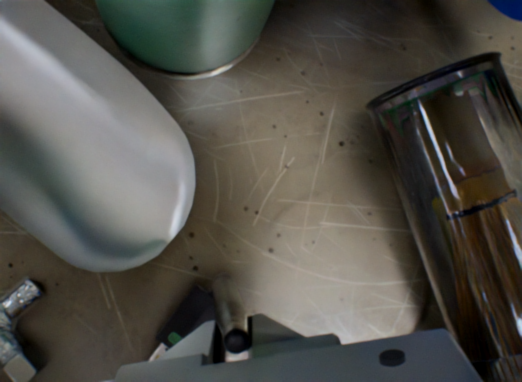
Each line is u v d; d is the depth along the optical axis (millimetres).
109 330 364
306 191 376
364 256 376
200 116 375
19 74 364
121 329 364
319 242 375
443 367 189
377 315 375
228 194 373
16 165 354
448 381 182
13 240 363
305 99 379
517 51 390
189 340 258
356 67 383
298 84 380
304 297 373
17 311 350
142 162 367
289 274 373
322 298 373
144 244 363
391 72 384
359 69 383
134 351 364
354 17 384
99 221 359
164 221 367
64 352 361
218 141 374
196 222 371
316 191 377
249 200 374
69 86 364
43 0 346
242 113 376
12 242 363
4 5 358
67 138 365
